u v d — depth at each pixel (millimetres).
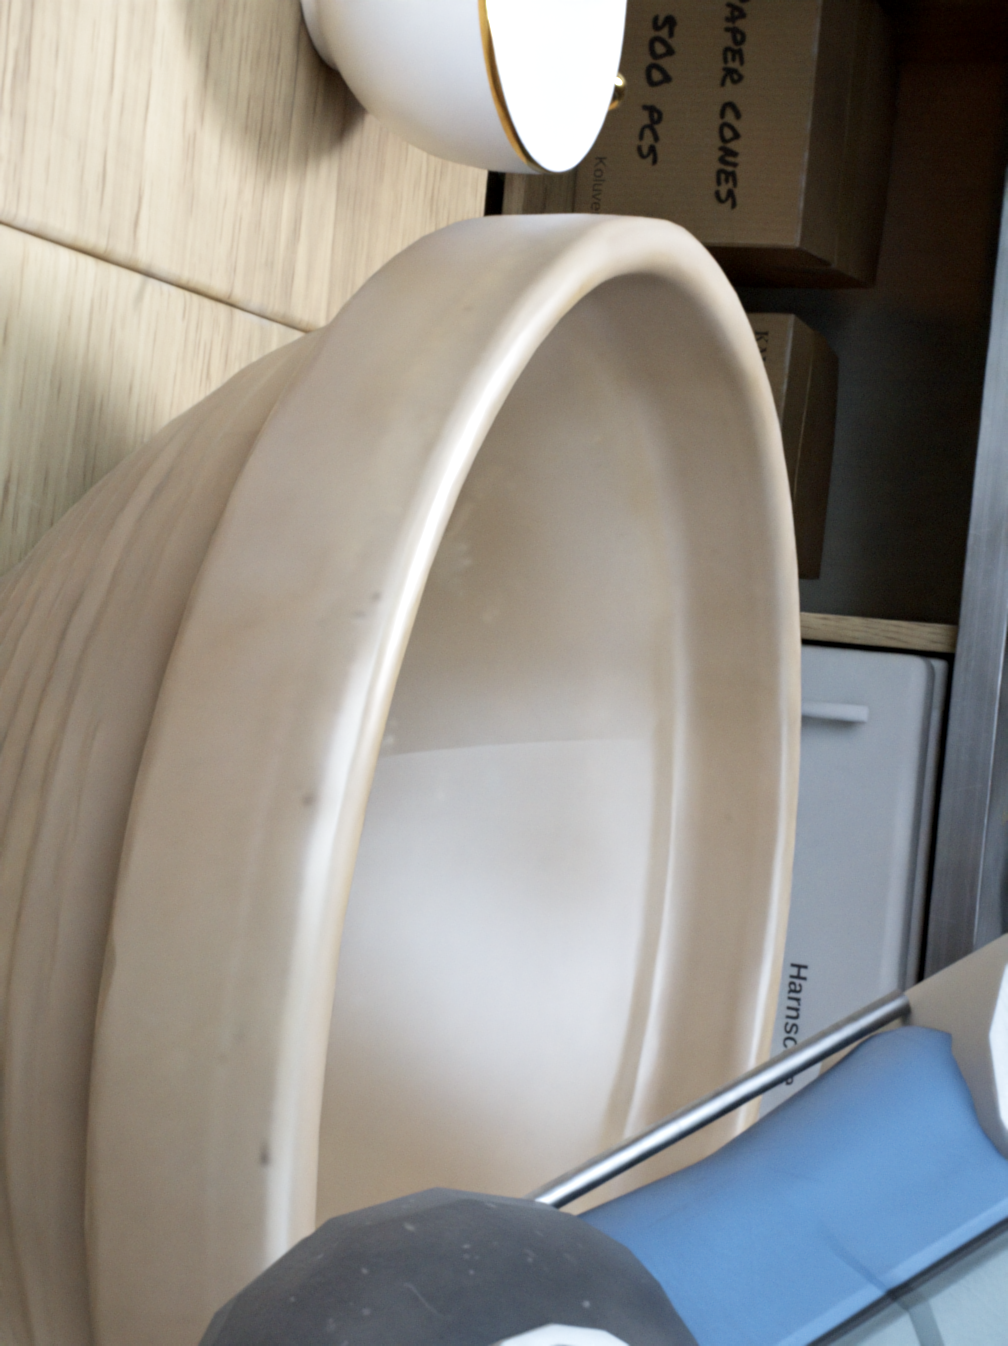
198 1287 334
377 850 568
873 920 1656
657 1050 579
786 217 1877
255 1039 326
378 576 340
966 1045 161
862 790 1661
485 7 523
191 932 331
